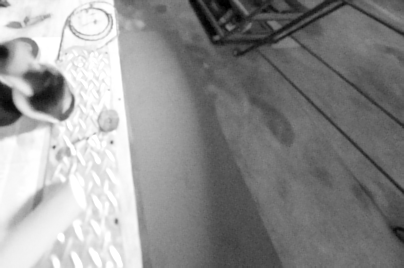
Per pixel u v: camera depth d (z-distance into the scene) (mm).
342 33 1788
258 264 752
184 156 993
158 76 1319
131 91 1226
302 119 1180
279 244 797
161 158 980
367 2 2212
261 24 1514
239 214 852
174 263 739
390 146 1105
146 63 1388
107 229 261
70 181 262
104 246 250
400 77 1468
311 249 794
